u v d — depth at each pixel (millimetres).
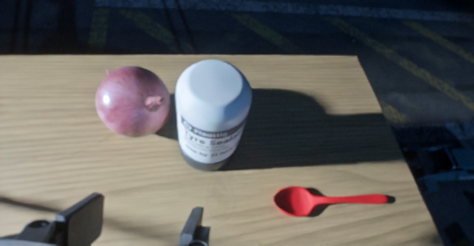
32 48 1269
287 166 338
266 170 330
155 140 326
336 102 403
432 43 1820
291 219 305
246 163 331
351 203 327
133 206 285
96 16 1436
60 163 294
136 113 269
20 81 335
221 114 220
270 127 362
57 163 293
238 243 283
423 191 1185
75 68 358
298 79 414
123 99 264
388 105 1460
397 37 1785
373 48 1683
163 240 273
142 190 294
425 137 1391
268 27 1618
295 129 367
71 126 317
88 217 164
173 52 1399
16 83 333
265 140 351
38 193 275
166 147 324
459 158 1163
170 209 289
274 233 295
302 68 427
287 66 424
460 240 1137
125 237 269
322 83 418
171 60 392
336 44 1643
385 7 1944
